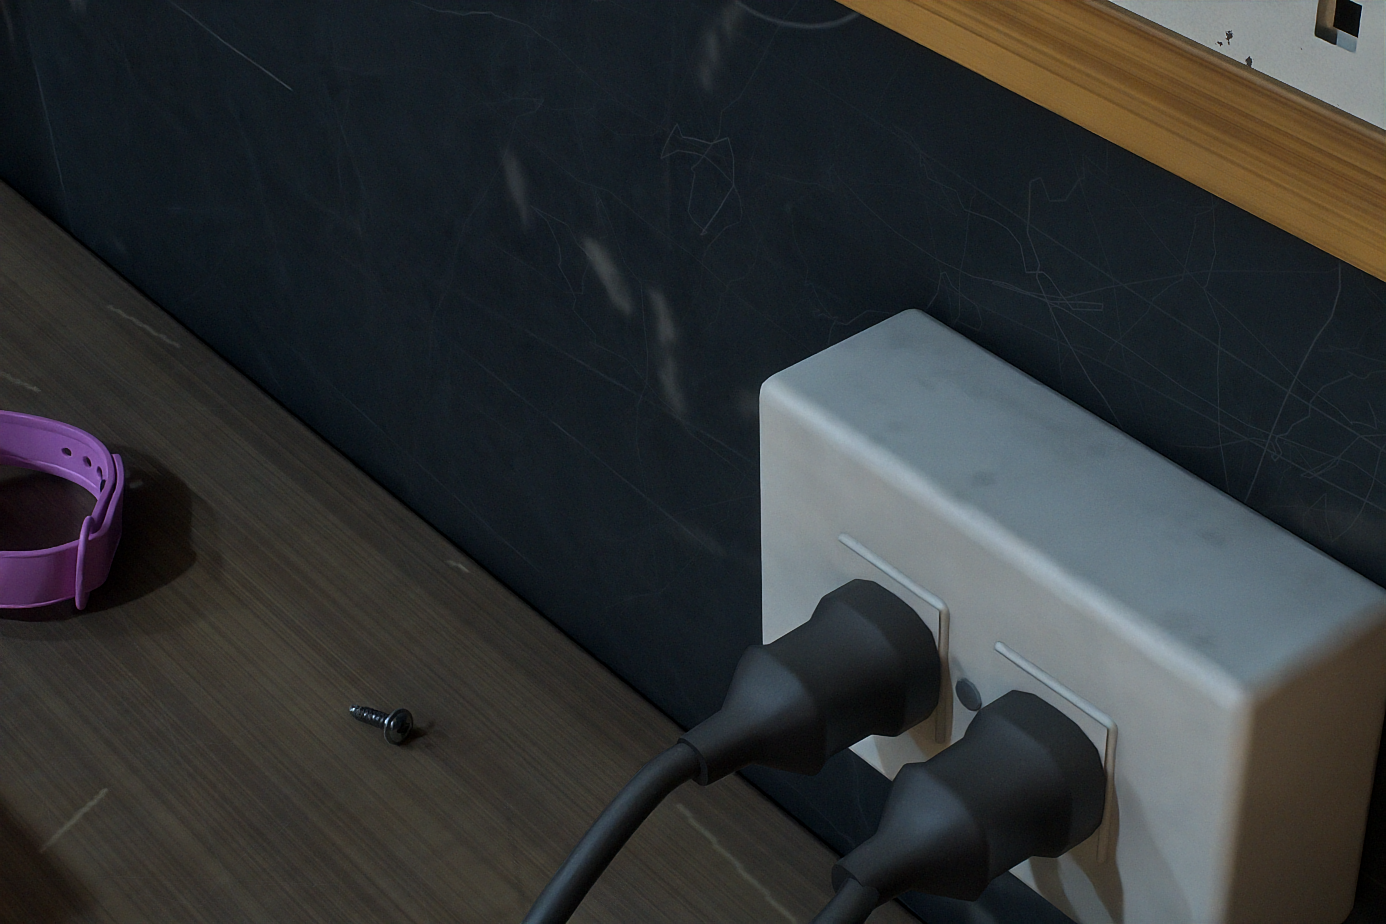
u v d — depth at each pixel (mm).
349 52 661
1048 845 458
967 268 503
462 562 711
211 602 700
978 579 467
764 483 509
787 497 505
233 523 727
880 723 483
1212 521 460
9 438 739
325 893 616
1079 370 489
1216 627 438
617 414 627
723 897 611
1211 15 395
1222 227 445
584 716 661
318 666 679
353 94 668
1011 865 457
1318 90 385
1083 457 476
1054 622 454
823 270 540
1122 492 467
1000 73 434
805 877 616
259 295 759
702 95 549
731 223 559
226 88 723
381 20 642
